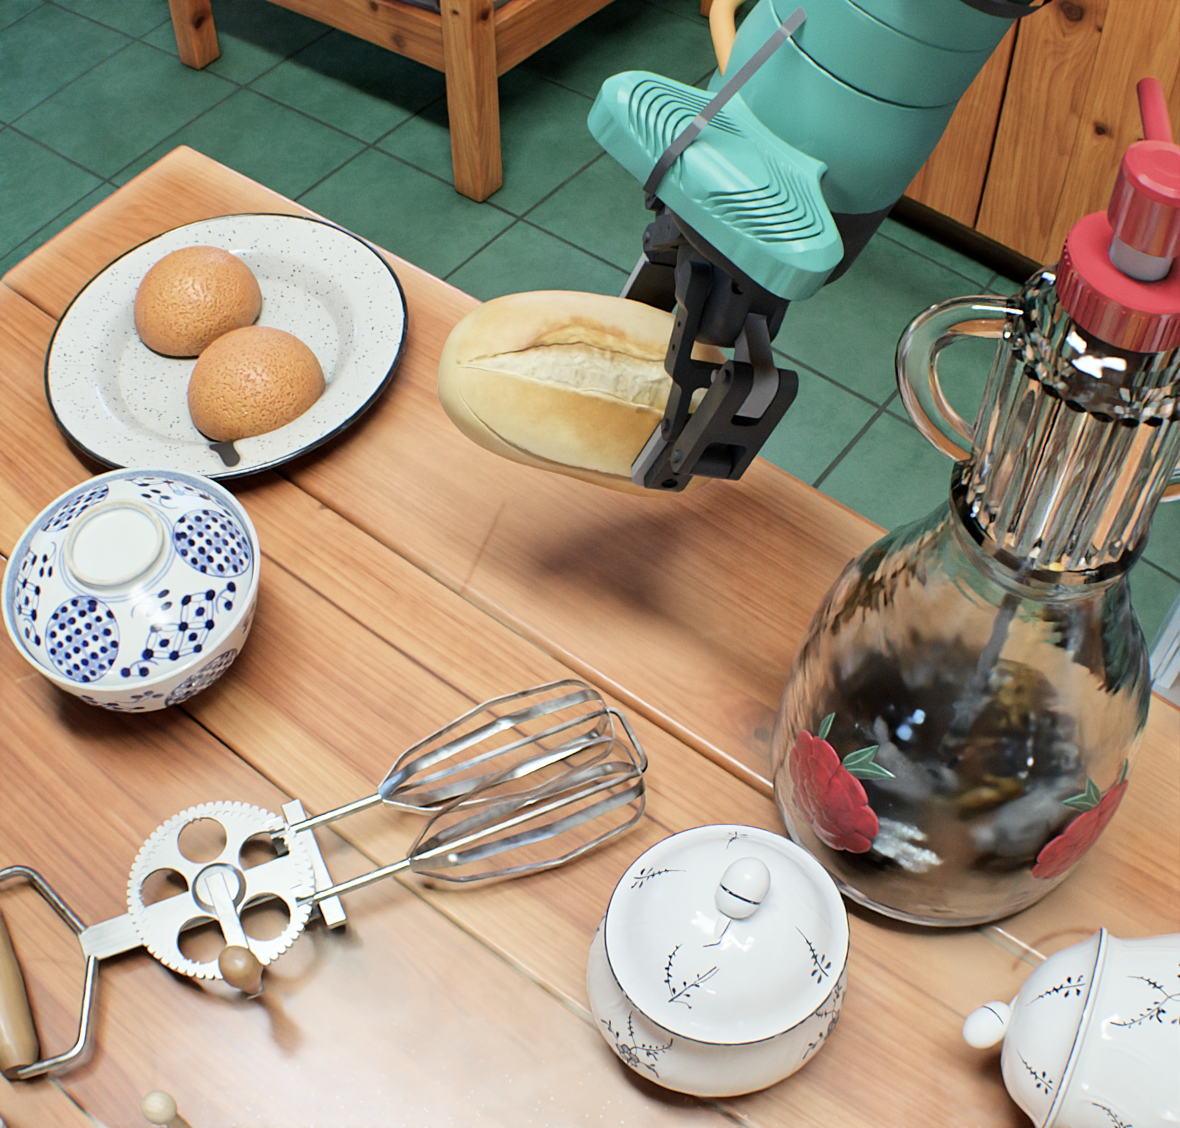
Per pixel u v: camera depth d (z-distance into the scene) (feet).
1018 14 1.256
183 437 2.438
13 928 1.920
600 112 1.423
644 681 2.169
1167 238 1.148
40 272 2.720
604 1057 1.828
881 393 6.462
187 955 1.907
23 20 8.541
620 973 1.625
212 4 8.490
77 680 1.943
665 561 2.296
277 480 2.398
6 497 2.385
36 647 1.959
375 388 2.421
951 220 6.724
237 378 2.362
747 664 2.184
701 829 1.734
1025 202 6.259
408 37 6.702
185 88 7.932
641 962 1.607
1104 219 1.255
